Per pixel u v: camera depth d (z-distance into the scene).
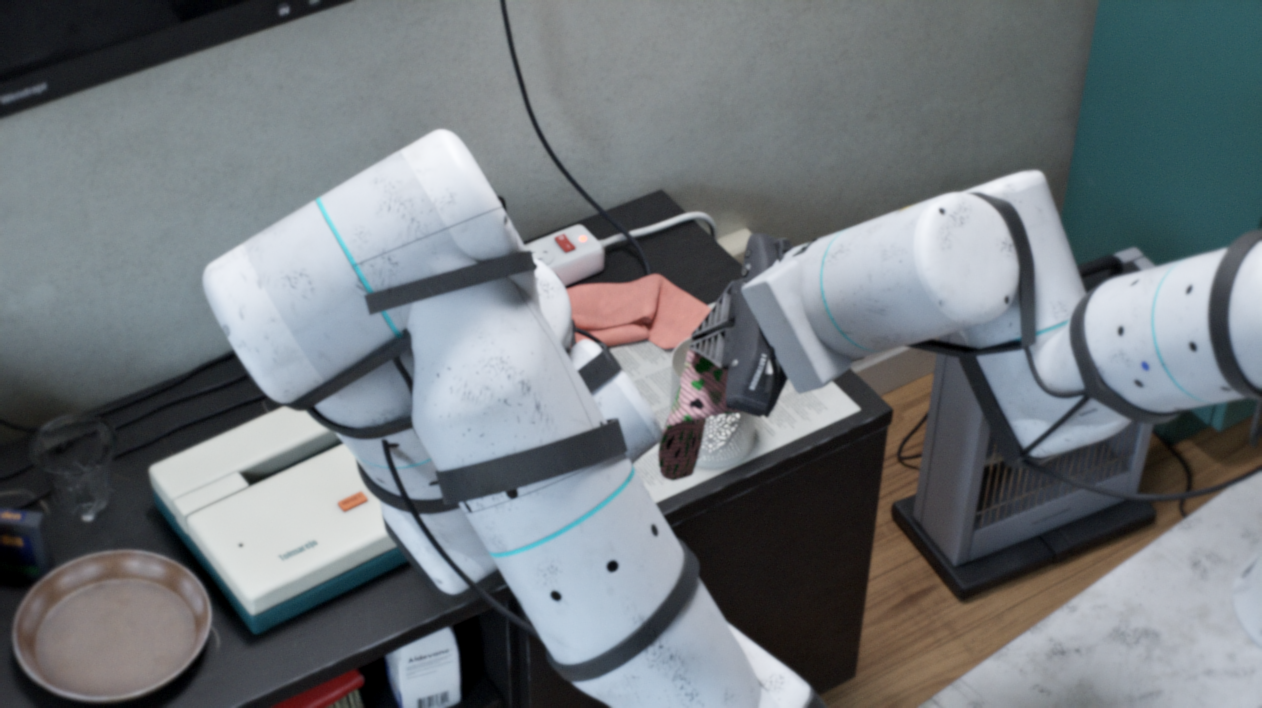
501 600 2.012
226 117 2.099
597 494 1.323
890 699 2.569
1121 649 1.962
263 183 2.172
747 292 1.689
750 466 2.122
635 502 1.342
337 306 1.302
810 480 2.179
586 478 1.320
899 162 2.713
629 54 2.348
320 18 2.092
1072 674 1.940
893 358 2.927
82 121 2.007
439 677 2.117
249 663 1.929
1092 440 1.649
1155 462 2.870
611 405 1.660
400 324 1.326
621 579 1.327
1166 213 2.729
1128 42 2.674
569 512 1.316
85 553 2.024
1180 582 2.023
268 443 2.054
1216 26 2.525
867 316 1.630
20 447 2.127
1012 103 2.770
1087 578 2.715
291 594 1.941
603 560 1.324
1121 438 2.739
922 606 2.679
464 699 2.160
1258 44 2.475
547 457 1.307
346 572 1.973
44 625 1.948
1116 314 1.547
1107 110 2.757
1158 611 1.996
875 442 2.204
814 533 2.240
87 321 2.149
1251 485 2.119
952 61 2.655
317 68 2.126
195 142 2.095
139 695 1.871
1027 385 1.645
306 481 2.018
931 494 2.684
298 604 1.954
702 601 1.364
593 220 2.402
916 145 2.712
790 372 1.698
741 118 2.506
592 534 1.321
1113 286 1.576
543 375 1.314
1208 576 2.029
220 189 2.146
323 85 2.142
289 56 2.098
